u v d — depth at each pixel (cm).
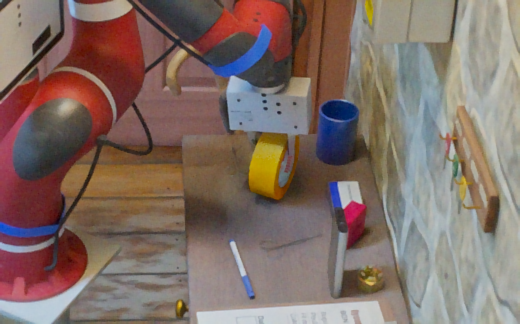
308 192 230.2
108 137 370.8
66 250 219.0
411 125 207.8
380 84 233.7
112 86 203.3
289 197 228.8
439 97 187.4
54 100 197.0
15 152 198.3
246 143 241.9
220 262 213.4
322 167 236.7
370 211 226.5
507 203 152.0
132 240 338.8
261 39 191.7
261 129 217.3
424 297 197.6
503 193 153.4
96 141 201.7
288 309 204.1
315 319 202.5
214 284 208.9
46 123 195.7
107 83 202.6
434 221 191.4
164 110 365.9
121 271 328.5
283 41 203.8
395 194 219.2
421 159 199.7
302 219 223.8
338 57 364.5
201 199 227.2
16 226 207.7
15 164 198.7
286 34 203.6
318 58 362.7
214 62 191.9
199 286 208.3
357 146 242.7
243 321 201.4
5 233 208.9
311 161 238.1
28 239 210.2
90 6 204.2
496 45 156.0
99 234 340.3
